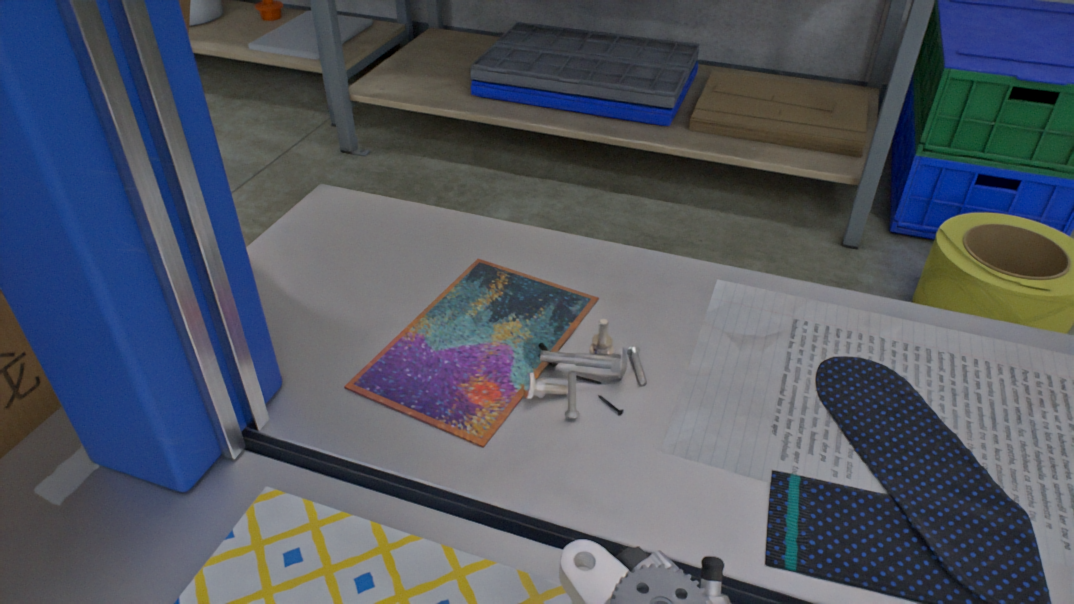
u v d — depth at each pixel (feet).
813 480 1.692
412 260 2.338
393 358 1.991
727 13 8.308
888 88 5.889
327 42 7.344
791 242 6.819
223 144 8.189
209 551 1.556
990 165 6.293
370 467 1.730
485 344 2.035
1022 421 1.841
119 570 1.522
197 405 1.622
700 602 1.066
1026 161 6.183
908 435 1.794
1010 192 6.365
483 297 2.190
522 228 2.477
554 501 1.655
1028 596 1.465
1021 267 6.000
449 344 2.034
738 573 1.524
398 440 1.785
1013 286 5.326
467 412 1.846
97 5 1.200
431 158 7.977
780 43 8.301
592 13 8.803
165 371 1.511
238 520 1.614
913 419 1.833
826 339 2.066
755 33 8.329
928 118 6.246
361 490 1.675
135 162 1.291
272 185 7.535
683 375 1.957
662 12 8.533
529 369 1.962
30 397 1.958
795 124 6.966
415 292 2.216
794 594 1.491
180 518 1.617
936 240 5.792
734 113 7.117
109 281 1.335
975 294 5.462
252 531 1.590
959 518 1.608
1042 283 5.354
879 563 1.535
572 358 1.932
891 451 1.757
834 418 1.837
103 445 1.646
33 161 1.176
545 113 7.455
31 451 1.755
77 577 1.510
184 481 1.639
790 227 7.006
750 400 1.889
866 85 8.252
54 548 1.560
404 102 7.630
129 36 1.239
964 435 1.806
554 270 2.302
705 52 8.626
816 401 1.888
